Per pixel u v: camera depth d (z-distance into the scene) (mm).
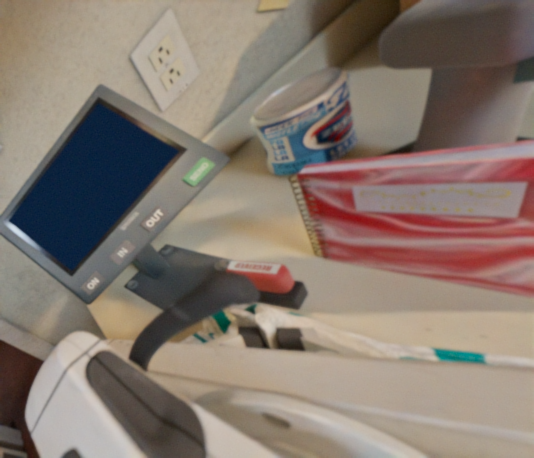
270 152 283
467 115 157
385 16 290
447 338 154
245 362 105
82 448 59
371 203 155
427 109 171
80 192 279
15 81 324
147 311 345
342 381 80
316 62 314
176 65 315
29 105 341
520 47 112
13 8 282
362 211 163
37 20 289
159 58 312
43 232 294
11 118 350
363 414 70
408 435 62
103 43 305
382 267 189
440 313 161
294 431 68
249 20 297
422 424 63
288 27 303
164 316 58
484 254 138
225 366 107
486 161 108
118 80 328
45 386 75
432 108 167
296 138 252
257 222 291
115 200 268
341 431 60
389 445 55
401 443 56
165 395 57
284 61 323
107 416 52
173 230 392
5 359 2077
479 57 122
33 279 543
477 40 119
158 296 340
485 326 146
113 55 312
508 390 61
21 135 364
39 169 292
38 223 296
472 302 154
